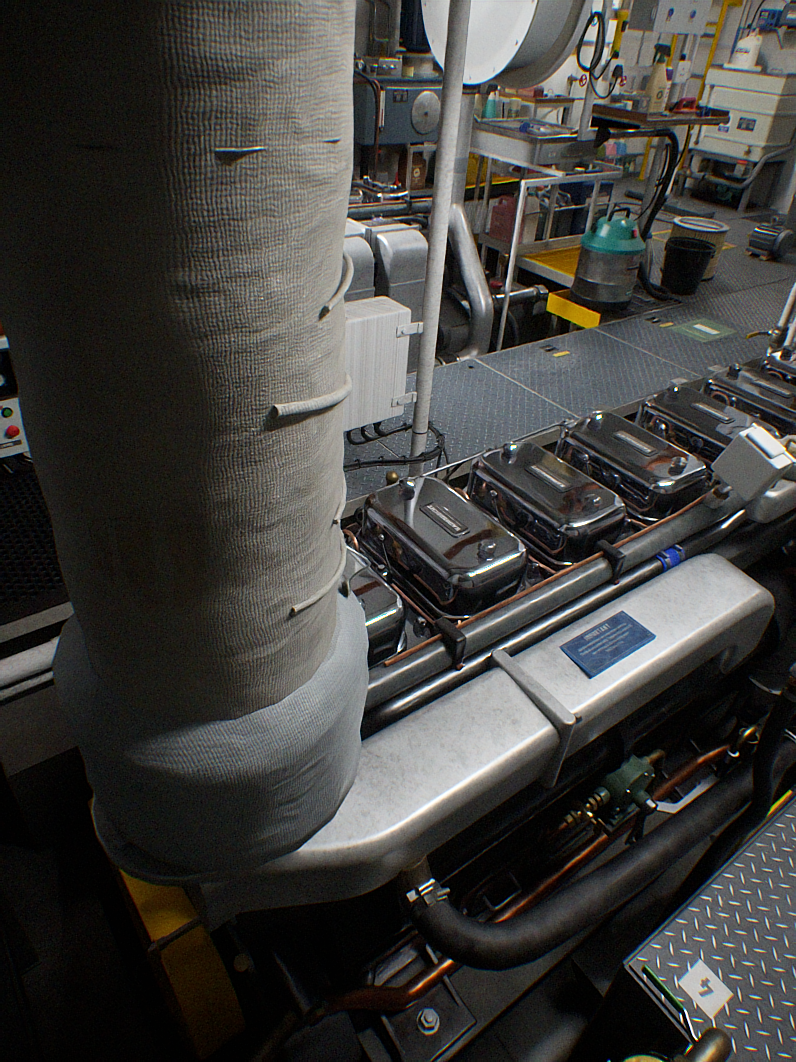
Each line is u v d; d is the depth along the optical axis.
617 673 1.053
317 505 0.521
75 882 1.634
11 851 1.681
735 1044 1.068
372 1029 1.362
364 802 0.855
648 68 3.263
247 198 0.365
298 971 1.133
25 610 1.684
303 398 0.456
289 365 0.434
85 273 0.367
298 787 0.632
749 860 1.304
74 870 1.655
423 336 1.777
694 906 1.230
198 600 0.502
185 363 0.395
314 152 0.384
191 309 0.380
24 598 1.709
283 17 0.333
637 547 1.235
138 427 0.417
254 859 0.658
